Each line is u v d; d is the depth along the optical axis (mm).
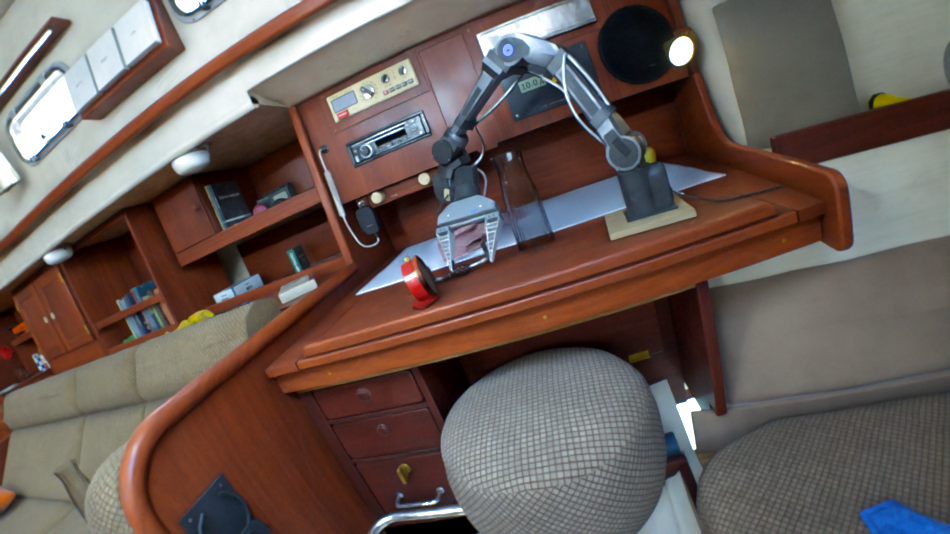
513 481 487
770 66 700
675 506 639
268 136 1280
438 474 756
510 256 824
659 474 519
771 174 623
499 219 807
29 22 816
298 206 1236
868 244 540
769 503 437
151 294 1365
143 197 1248
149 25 760
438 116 1041
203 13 804
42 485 1057
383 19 828
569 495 461
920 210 496
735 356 631
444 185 906
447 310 602
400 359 651
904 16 585
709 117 882
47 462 1089
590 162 1275
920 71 606
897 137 517
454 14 896
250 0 795
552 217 1021
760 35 697
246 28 825
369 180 1120
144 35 768
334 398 739
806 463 462
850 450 441
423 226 1424
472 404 669
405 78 1010
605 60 928
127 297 1407
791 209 492
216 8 804
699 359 657
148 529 386
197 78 831
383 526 758
